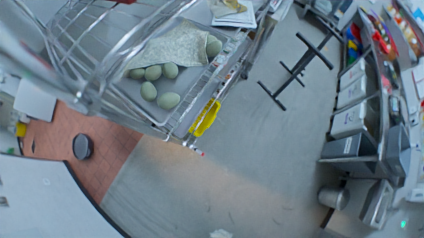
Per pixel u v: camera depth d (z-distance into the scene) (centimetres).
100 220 99.1
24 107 94.0
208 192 127.3
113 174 131.7
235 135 144.1
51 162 102.0
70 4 25.2
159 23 72.1
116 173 132.2
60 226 51.0
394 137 41.0
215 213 120.2
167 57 50.3
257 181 129.1
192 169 134.7
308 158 133.0
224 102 154.9
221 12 64.1
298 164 131.8
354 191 88.4
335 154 106.3
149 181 130.7
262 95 156.7
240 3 65.3
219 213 120.1
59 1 20.7
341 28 184.7
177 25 63.2
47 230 35.7
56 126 148.7
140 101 51.3
